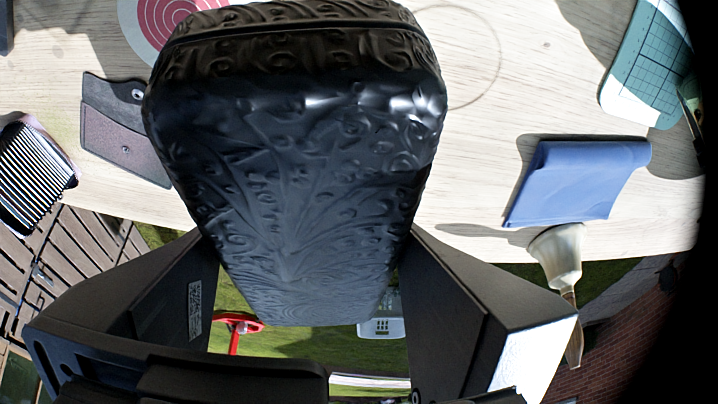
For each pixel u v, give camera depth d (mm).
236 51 65
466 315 69
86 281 71
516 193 296
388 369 5134
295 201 82
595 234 333
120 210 417
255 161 71
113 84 260
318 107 61
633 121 209
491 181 289
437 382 78
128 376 51
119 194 388
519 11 177
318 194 79
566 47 185
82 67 254
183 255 94
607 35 168
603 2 153
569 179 264
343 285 125
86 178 376
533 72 205
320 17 71
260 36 68
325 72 61
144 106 64
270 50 65
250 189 78
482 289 71
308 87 60
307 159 71
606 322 3308
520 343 54
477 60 209
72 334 50
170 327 81
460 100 234
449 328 77
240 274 118
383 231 94
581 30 173
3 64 257
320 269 112
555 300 60
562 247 315
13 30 226
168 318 80
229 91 61
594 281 2316
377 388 7363
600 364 3073
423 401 85
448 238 362
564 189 275
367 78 60
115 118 291
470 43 201
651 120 198
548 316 55
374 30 67
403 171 74
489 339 59
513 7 177
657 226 308
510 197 301
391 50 63
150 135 68
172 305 84
